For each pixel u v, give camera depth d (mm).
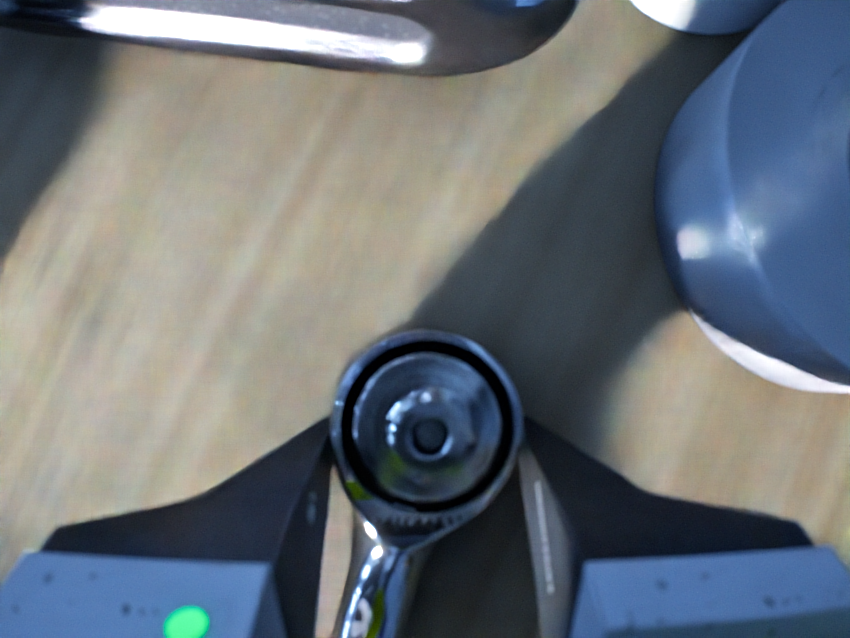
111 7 143
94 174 149
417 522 121
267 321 147
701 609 71
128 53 152
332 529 143
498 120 153
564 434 146
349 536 143
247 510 94
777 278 111
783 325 116
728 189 114
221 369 146
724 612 70
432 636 141
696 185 127
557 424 146
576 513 93
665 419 147
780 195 113
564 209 151
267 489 102
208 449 144
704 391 148
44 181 149
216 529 88
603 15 156
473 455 119
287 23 141
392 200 150
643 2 153
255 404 145
